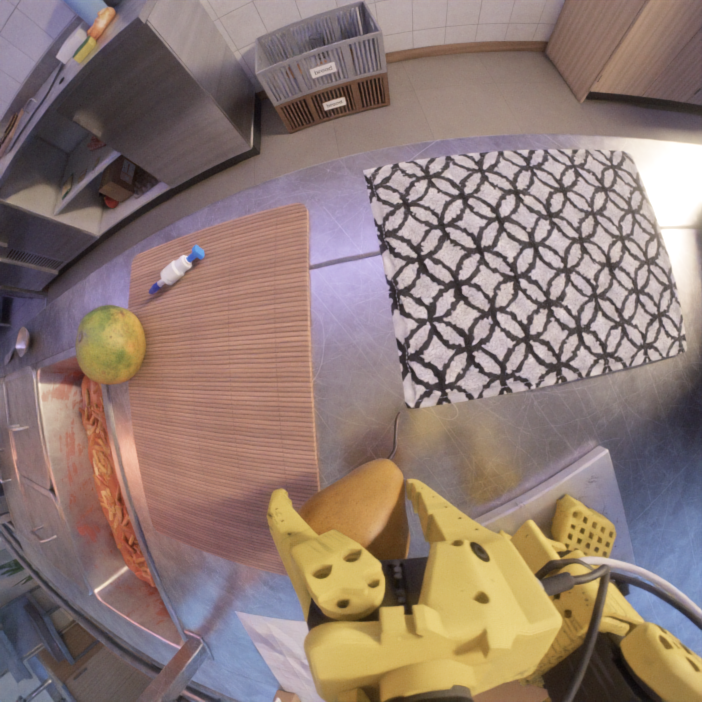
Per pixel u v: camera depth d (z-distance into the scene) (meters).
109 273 0.253
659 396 0.131
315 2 0.700
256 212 0.204
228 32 0.766
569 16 0.596
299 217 0.191
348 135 1.128
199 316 0.209
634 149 0.132
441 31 0.868
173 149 0.957
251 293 0.198
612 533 0.113
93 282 0.262
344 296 0.186
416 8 0.747
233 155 1.129
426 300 0.171
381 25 0.847
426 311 0.170
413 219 0.173
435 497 0.106
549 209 0.151
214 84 0.765
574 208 0.146
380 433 0.179
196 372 0.209
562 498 0.136
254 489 0.195
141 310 0.228
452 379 0.166
